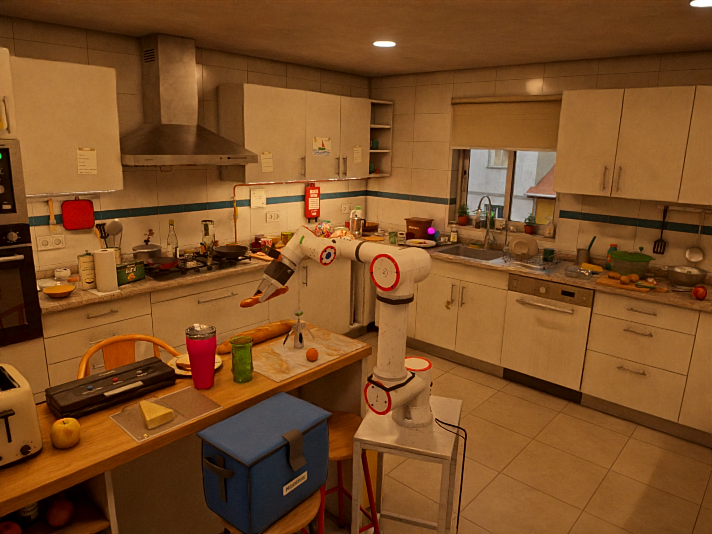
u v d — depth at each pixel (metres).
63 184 2.763
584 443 3.046
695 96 2.939
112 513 1.439
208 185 3.818
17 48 2.752
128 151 2.968
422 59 3.852
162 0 2.367
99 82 2.807
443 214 4.630
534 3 2.272
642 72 3.382
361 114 4.466
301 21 2.742
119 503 1.823
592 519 2.407
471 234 4.469
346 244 1.869
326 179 4.359
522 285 3.591
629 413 3.308
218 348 1.985
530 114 3.929
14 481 1.207
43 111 2.625
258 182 3.826
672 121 3.039
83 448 1.351
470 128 4.290
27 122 2.579
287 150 3.912
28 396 1.275
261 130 3.696
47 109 2.638
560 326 3.455
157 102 3.204
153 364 1.737
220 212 3.940
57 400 1.476
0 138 2.298
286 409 1.598
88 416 1.510
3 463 1.241
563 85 3.743
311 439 1.530
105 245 3.317
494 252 4.195
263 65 3.994
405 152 4.802
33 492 1.187
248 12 2.570
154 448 1.418
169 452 1.948
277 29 2.948
